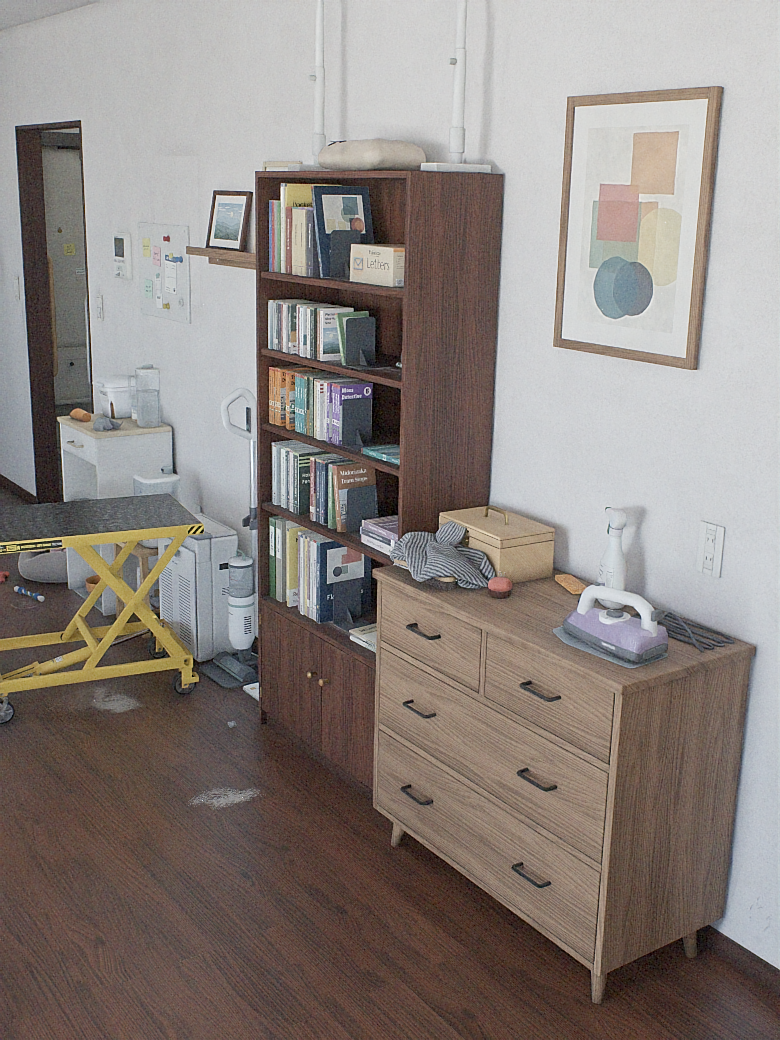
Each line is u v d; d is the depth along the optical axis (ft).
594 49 9.244
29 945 9.344
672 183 8.710
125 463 16.163
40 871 10.351
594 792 8.328
